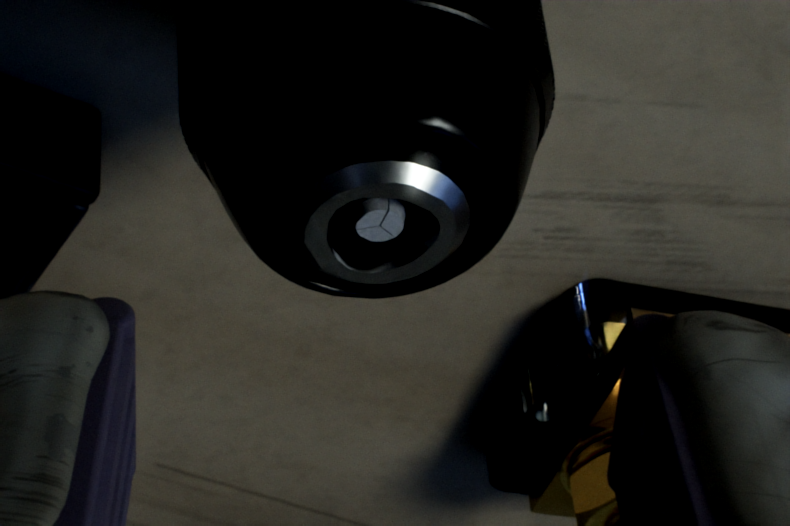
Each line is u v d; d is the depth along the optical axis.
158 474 0.315
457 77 0.198
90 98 0.256
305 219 0.201
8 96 0.250
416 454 0.317
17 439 0.143
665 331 0.159
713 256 0.288
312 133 0.196
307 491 0.322
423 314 0.292
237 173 0.202
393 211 0.202
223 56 0.203
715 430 0.149
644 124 0.268
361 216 0.202
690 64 0.260
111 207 0.271
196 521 0.326
